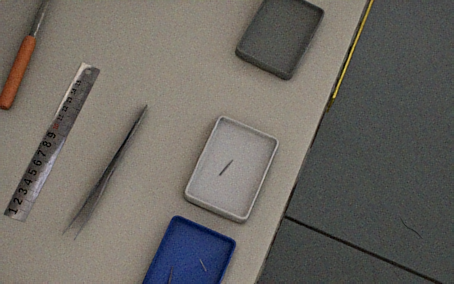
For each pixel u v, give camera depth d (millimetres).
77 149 907
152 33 978
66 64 946
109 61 956
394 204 1813
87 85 938
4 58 938
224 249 881
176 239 878
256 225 901
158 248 862
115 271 859
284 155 939
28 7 969
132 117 931
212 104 952
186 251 874
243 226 898
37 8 970
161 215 890
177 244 876
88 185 892
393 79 1940
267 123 952
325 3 1030
